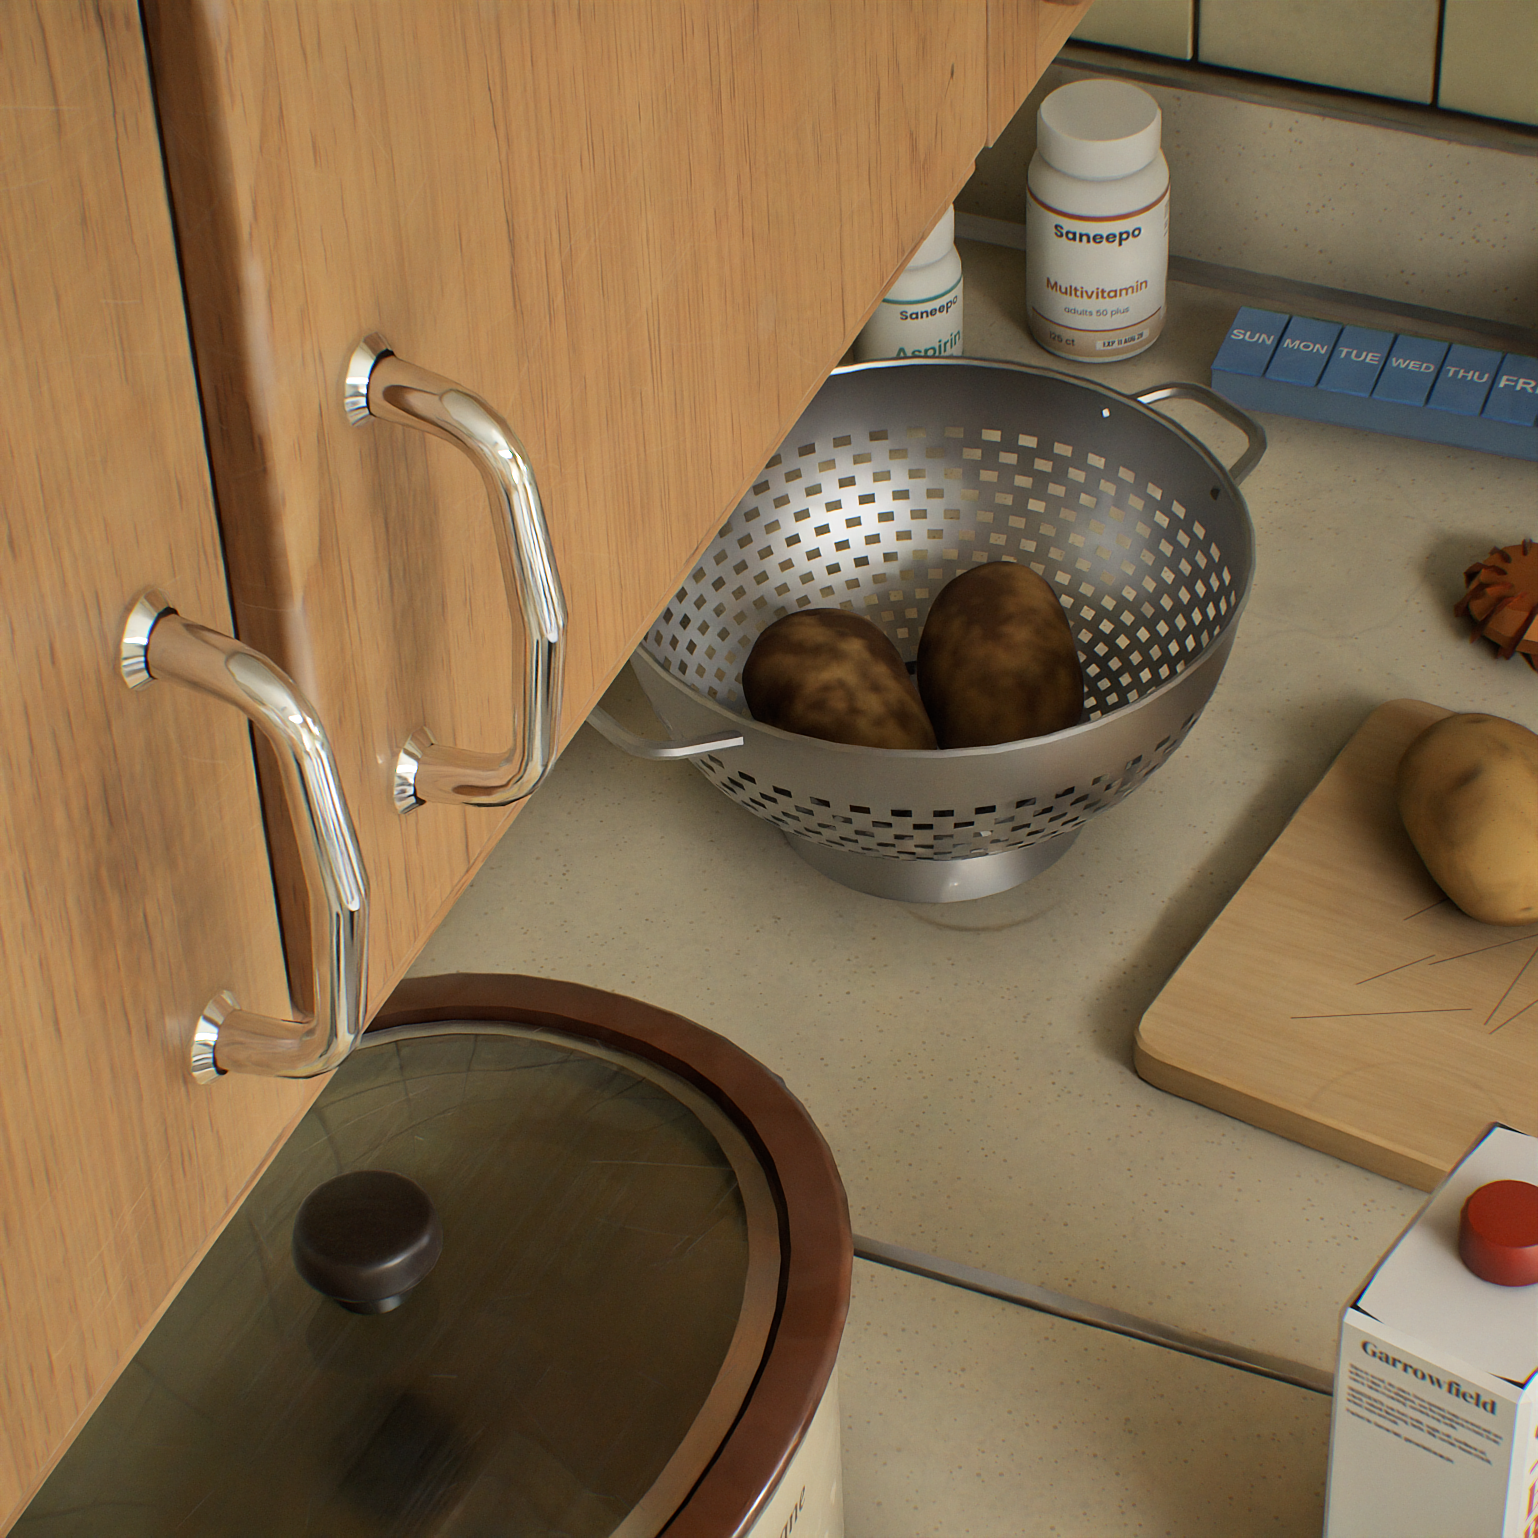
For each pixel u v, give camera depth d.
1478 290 1.874
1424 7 1.809
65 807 0.727
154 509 0.732
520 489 0.792
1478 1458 1.203
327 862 0.748
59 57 0.668
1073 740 1.501
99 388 0.704
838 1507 1.293
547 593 0.806
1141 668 1.649
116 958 0.758
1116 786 1.539
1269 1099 1.505
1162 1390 1.426
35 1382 0.767
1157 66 1.877
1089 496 1.807
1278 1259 1.469
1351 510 1.793
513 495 0.792
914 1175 1.506
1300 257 1.902
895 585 1.698
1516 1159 1.247
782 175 0.977
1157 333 1.884
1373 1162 1.494
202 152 0.731
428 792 0.851
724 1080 1.294
